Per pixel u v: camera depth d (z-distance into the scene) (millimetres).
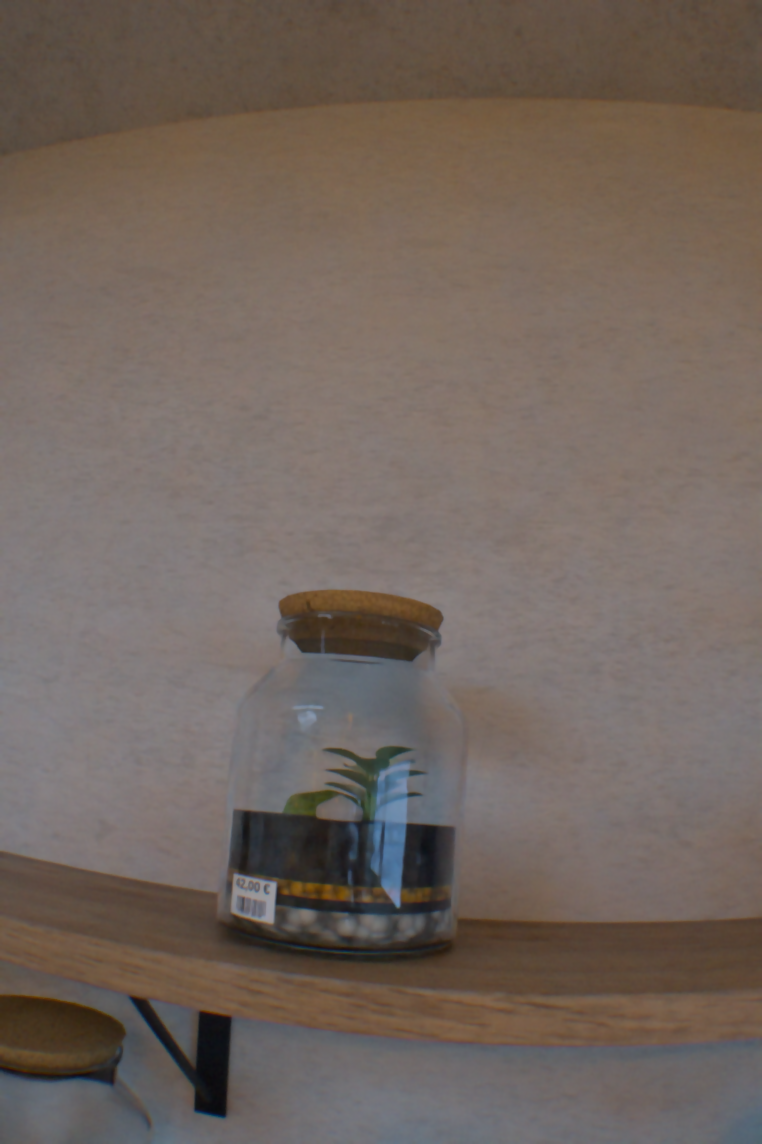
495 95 714
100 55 672
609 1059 421
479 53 664
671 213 639
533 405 589
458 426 591
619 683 509
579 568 540
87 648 569
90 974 291
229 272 677
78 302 693
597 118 693
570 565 542
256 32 652
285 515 585
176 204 720
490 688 520
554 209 655
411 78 702
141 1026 465
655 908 454
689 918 448
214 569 577
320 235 677
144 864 507
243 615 562
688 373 582
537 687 516
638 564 535
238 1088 443
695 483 550
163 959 291
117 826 519
